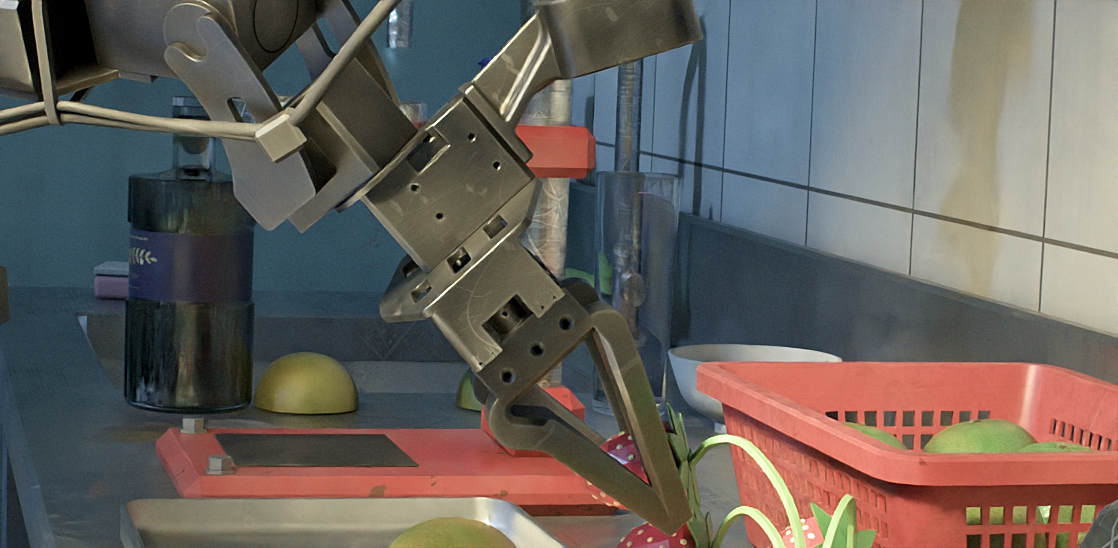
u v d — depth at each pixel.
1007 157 1.524
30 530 1.418
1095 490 1.105
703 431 1.699
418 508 1.305
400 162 0.808
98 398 1.728
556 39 0.810
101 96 2.513
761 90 1.963
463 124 0.814
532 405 0.866
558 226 1.438
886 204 1.711
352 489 1.352
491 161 0.816
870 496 1.129
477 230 0.816
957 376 1.376
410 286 0.826
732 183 2.028
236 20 0.792
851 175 1.775
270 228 0.825
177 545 1.249
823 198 1.828
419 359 2.290
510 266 0.759
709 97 2.088
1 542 2.531
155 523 1.271
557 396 1.437
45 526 1.307
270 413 1.698
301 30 0.827
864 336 1.702
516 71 0.826
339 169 0.816
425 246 0.817
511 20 2.609
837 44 1.805
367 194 0.813
